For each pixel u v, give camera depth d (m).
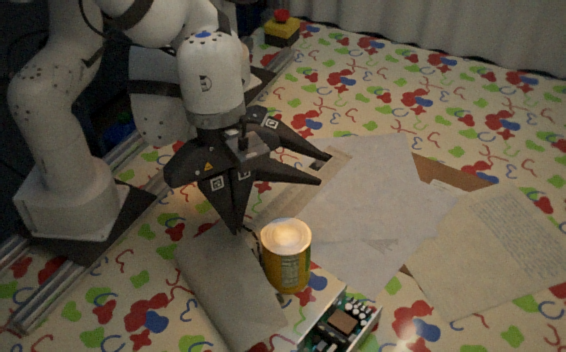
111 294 0.880
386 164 1.073
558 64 1.256
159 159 1.109
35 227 0.927
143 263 0.922
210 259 0.855
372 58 1.354
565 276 0.880
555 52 1.250
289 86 1.280
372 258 0.911
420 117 1.182
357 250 0.924
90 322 0.845
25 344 0.823
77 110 1.993
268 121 0.907
